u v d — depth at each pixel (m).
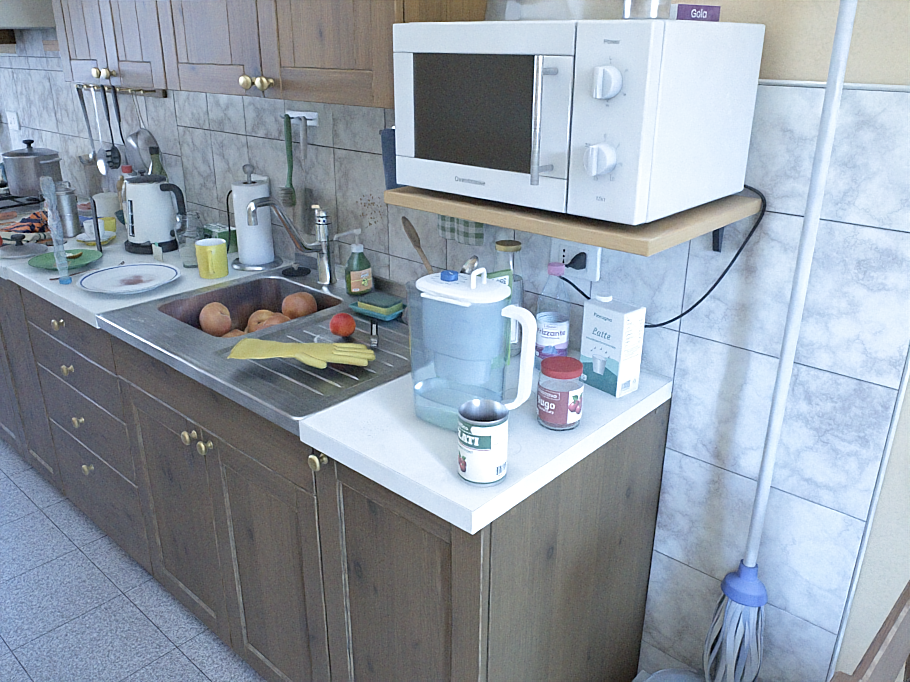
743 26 1.090
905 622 0.934
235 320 2.049
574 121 1.017
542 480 1.176
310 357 1.484
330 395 1.411
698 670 1.569
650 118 0.957
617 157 0.988
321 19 1.365
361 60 1.325
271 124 2.107
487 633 1.180
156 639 2.030
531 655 1.306
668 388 1.454
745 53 1.117
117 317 1.782
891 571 1.280
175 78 1.752
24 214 2.819
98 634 2.045
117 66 1.926
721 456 1.434
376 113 1.812
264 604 1.674
